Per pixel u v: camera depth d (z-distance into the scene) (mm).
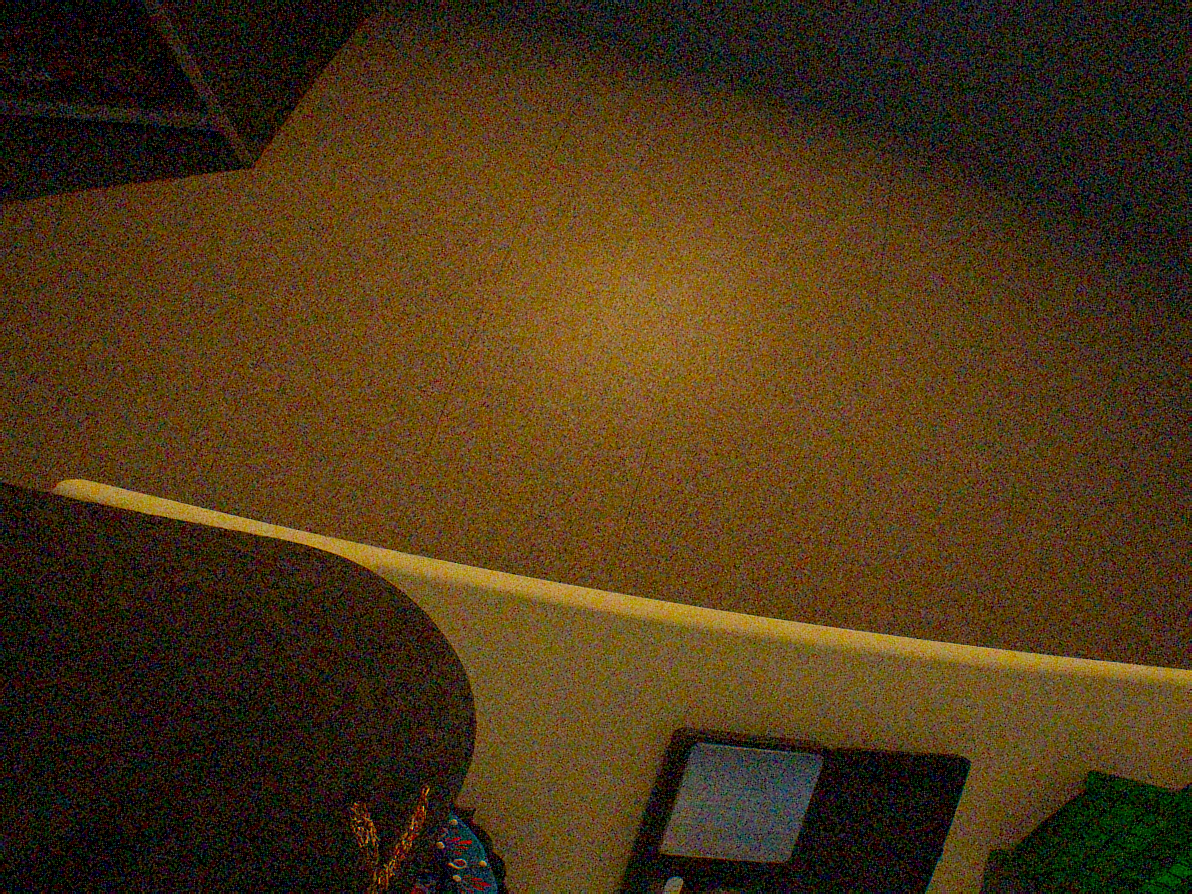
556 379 1098
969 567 1089
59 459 988
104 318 1051
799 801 271
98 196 1104
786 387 1132
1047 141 1356
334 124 1182
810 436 1116
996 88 1384
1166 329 1258
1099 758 304
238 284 1088
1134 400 1204
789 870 265
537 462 1064
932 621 1061
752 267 1182
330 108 1191
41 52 870
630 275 1155
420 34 1259
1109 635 1084
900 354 1170
